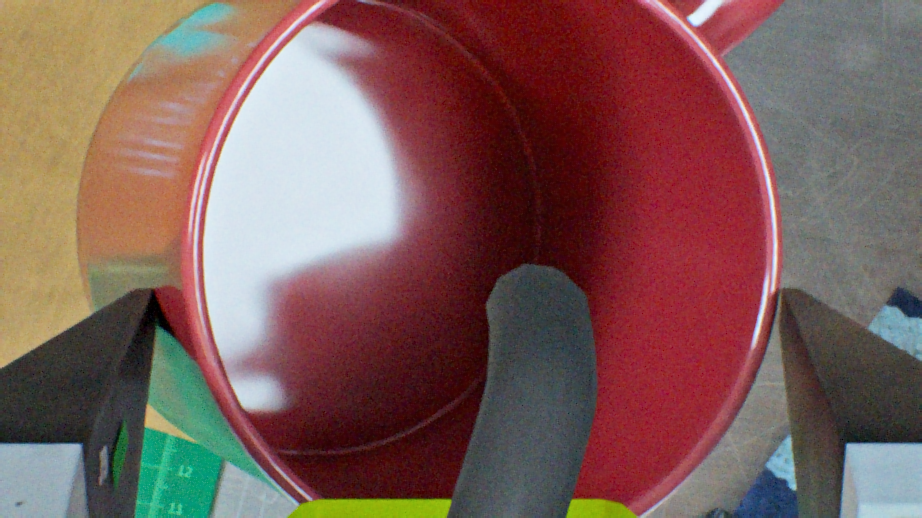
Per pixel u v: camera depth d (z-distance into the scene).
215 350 0.320
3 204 0.684
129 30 0.707
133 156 0.365
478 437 0.137
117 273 0.371
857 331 0.322
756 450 0.655
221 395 0.320
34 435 0.288
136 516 0.659
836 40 0.693
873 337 0.319
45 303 0.674
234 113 0.319
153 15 0.706
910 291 0.666
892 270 0.669
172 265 0.326
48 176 0.687
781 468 0.639
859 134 0.683
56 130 0.692
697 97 0.347
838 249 0.672
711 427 0.339
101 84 0.702
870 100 0.686
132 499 0.321
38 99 0.697
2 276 0.677
